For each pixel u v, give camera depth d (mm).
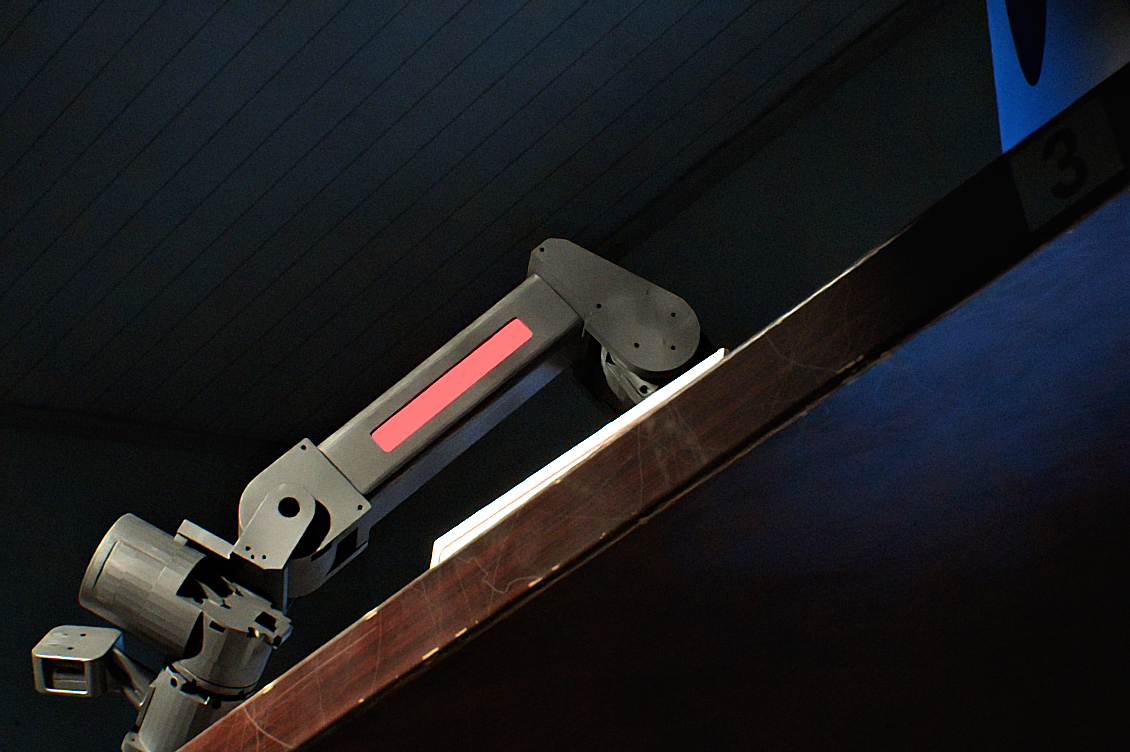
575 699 1139
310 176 5284
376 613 1102
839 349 917
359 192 5372
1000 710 1268
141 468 6033
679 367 1743
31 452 5871
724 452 955
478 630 1052
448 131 5237
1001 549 1082
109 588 1661
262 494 1688
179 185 5219
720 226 5505
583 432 5756
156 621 1655
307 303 5726
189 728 1674
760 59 5223
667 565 1028
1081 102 848
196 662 1658
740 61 5216
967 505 1034
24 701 5578
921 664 1186
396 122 5173
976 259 874
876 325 905
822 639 1133
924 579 1094
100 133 5006
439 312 5873
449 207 5491
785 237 5354
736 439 951
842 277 921
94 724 5657
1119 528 1088
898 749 1289
